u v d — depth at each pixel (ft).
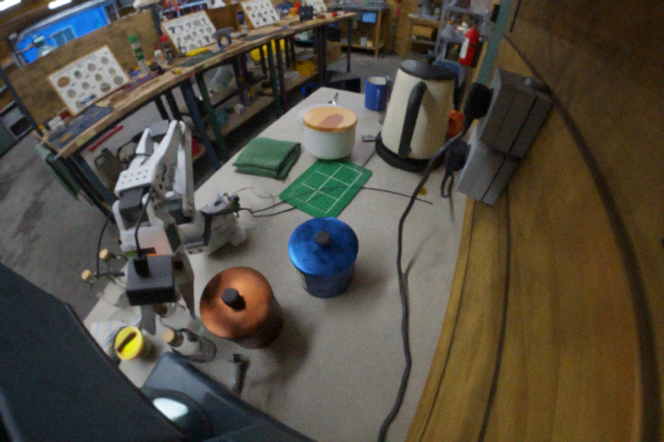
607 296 0.259
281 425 0.787
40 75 2.536
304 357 1.044
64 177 2.981
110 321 1.050
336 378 0.989
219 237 1.356
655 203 0.202
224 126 6.189
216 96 7.581
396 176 1.795
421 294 1.238
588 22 0.388
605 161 0.334
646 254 0.204
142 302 0.567
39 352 0.209
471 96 0.784
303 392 0.947
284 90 7.281
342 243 1.082
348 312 1.182
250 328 0.846
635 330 0.186
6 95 8.128
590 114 0.398
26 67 2.210
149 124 8.424
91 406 0.213
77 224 5.158
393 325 1.140
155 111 9.197
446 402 0.666
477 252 1.029
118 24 3.496
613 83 0.312
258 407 0.896
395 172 1.823
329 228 1.131
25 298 0.283
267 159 1.793
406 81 1.428
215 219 1.275
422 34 10.622
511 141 0.771
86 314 3.687
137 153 0.813
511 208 0.793
